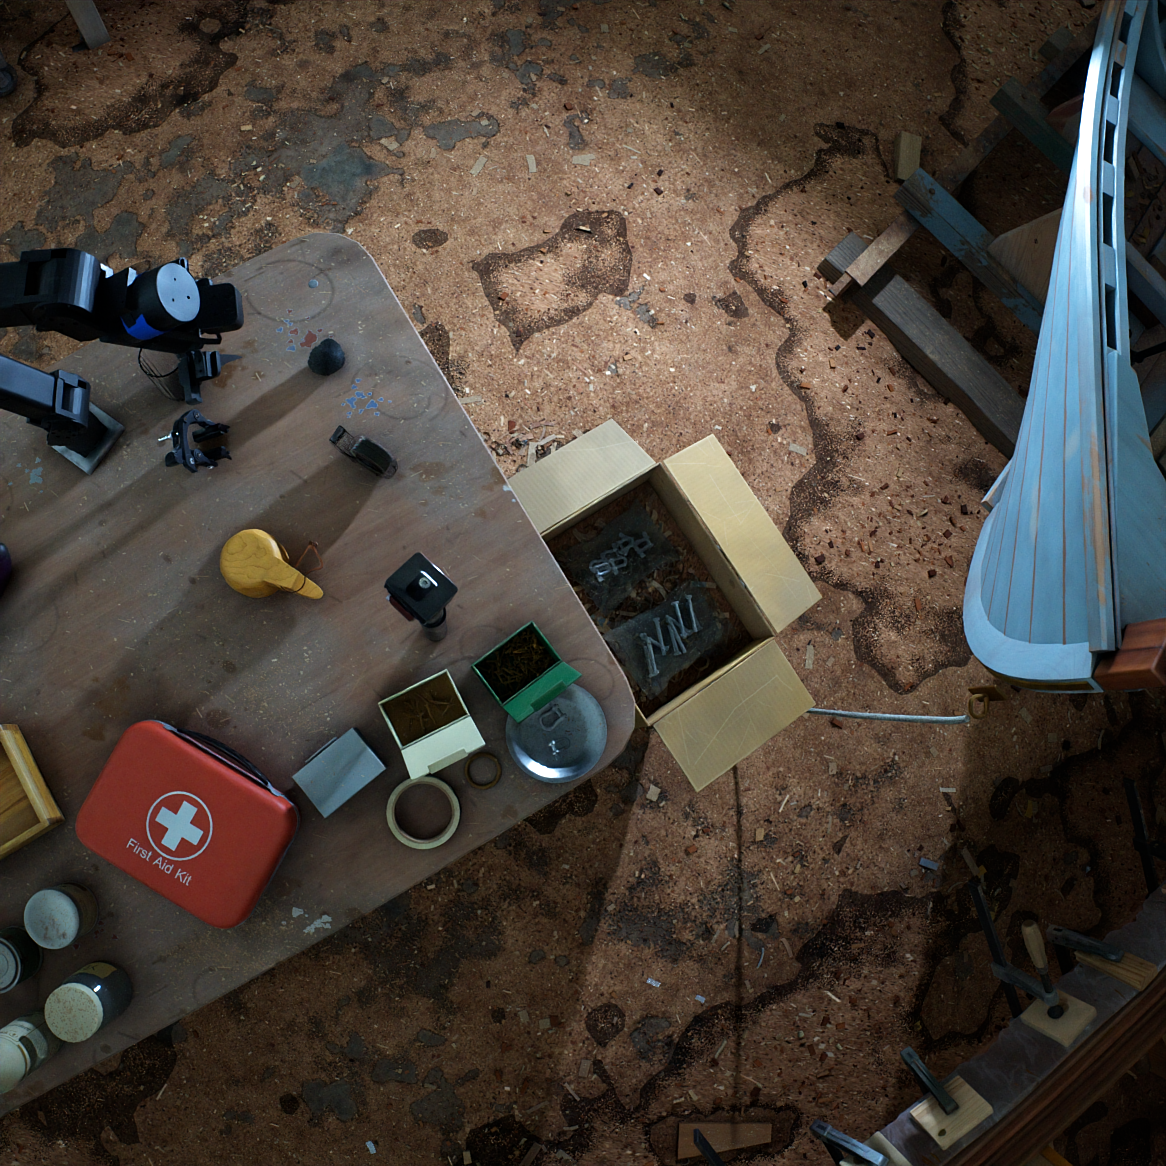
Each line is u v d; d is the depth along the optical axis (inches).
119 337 30.25
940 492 82.37
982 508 82.84
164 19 81.67
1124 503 37.82
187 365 34.25
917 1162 45.00
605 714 44.06
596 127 85.93
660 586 52.56
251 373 45.03
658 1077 68.10
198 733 38.97
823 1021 70.26
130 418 43.61
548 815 71.53
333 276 46.79
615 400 79.81
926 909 74.25
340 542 43.92
